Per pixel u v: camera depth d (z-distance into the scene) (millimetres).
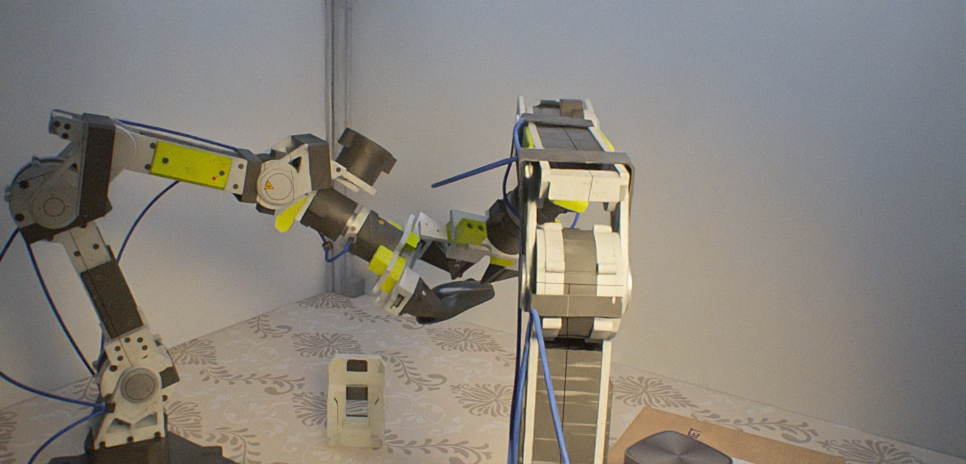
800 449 1210
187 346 1498
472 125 1574
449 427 1243
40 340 1277
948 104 1138
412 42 1615
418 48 1610
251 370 1410
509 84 1513
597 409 657
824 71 1217
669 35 1334
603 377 651
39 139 1222
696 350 1409
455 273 1026
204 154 925
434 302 1017
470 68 1553
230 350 1488
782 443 1226
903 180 1186
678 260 1397
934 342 1203
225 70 1487
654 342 1450
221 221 1539
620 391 1386
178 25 1389
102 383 940
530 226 631
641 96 1379
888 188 1199
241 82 1523
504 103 1527
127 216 1369
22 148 1203
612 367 1481
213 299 1554
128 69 1325
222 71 1482
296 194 982
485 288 1072
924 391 1223
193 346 1499
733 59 1286
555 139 730
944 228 1169
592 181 602
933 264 1185
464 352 1521
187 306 1505
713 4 1287
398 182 1700
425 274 1706
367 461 1140
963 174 1144
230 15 1476
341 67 1682
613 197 605
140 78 1346
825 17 1203
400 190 1701
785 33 1237
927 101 1151
